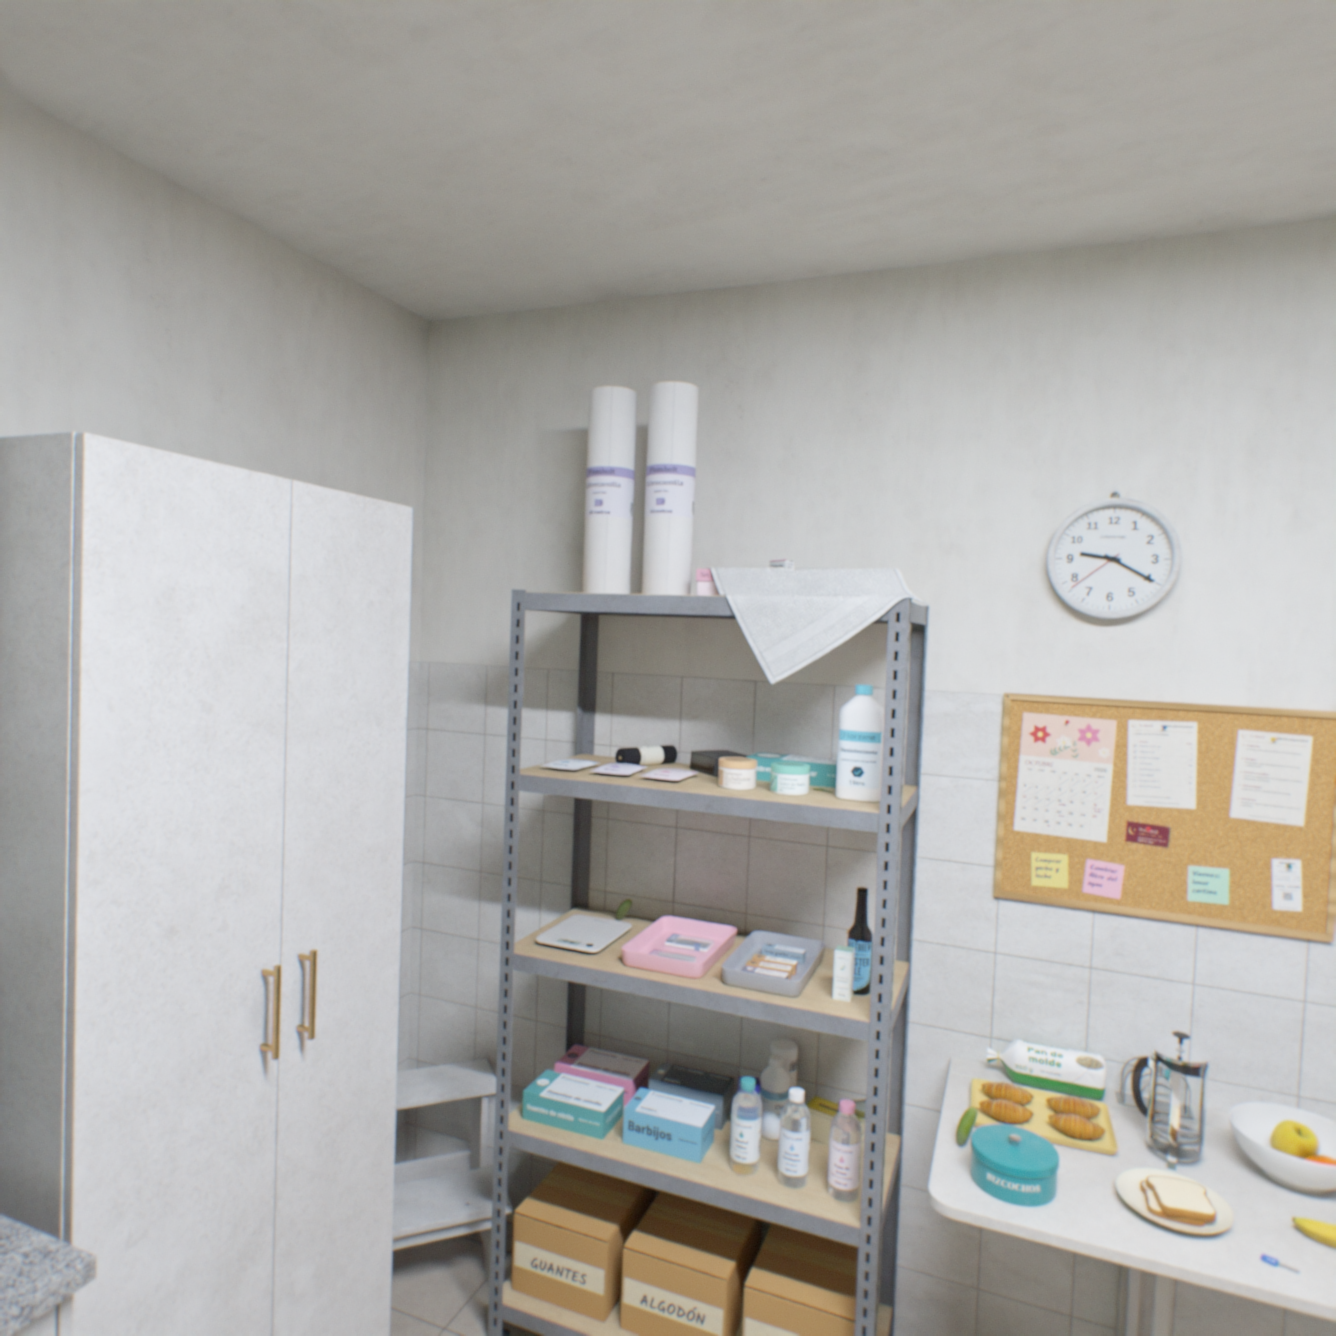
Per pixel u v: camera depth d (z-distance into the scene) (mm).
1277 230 1867
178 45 1416
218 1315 1481
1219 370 1910
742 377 2303
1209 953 1937
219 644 1418
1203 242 1917
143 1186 1339
